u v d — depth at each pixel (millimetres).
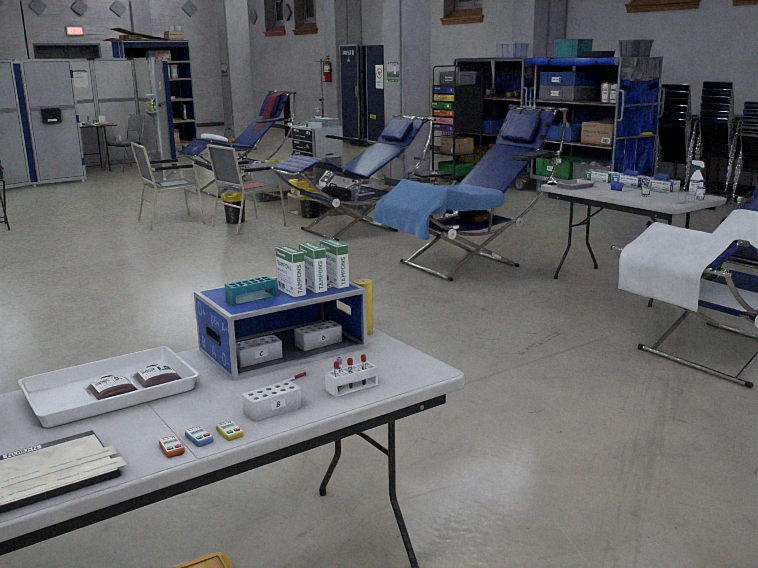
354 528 2845
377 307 5345
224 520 2907
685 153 9212
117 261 6676
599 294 5556
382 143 7872
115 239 7497
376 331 2784
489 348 4568
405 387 2310
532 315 5132
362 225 7948
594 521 2865
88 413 2137
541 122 6284
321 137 8720
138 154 7961
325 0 15182
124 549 2744
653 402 3830
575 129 8990
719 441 3438
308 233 7625
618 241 7106
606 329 4851
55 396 2276
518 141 6419
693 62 9506
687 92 8895
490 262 6457
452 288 5754
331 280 2611
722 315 5075
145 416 2148
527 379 4124
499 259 6252
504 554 2684
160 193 10037
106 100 12415
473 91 9811
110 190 10328
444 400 2411
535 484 3117
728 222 4590
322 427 2107
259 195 9294
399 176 10169
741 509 2926
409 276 6084
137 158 8088
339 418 2135
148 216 8574
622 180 5756
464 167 10054
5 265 6602
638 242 4050
